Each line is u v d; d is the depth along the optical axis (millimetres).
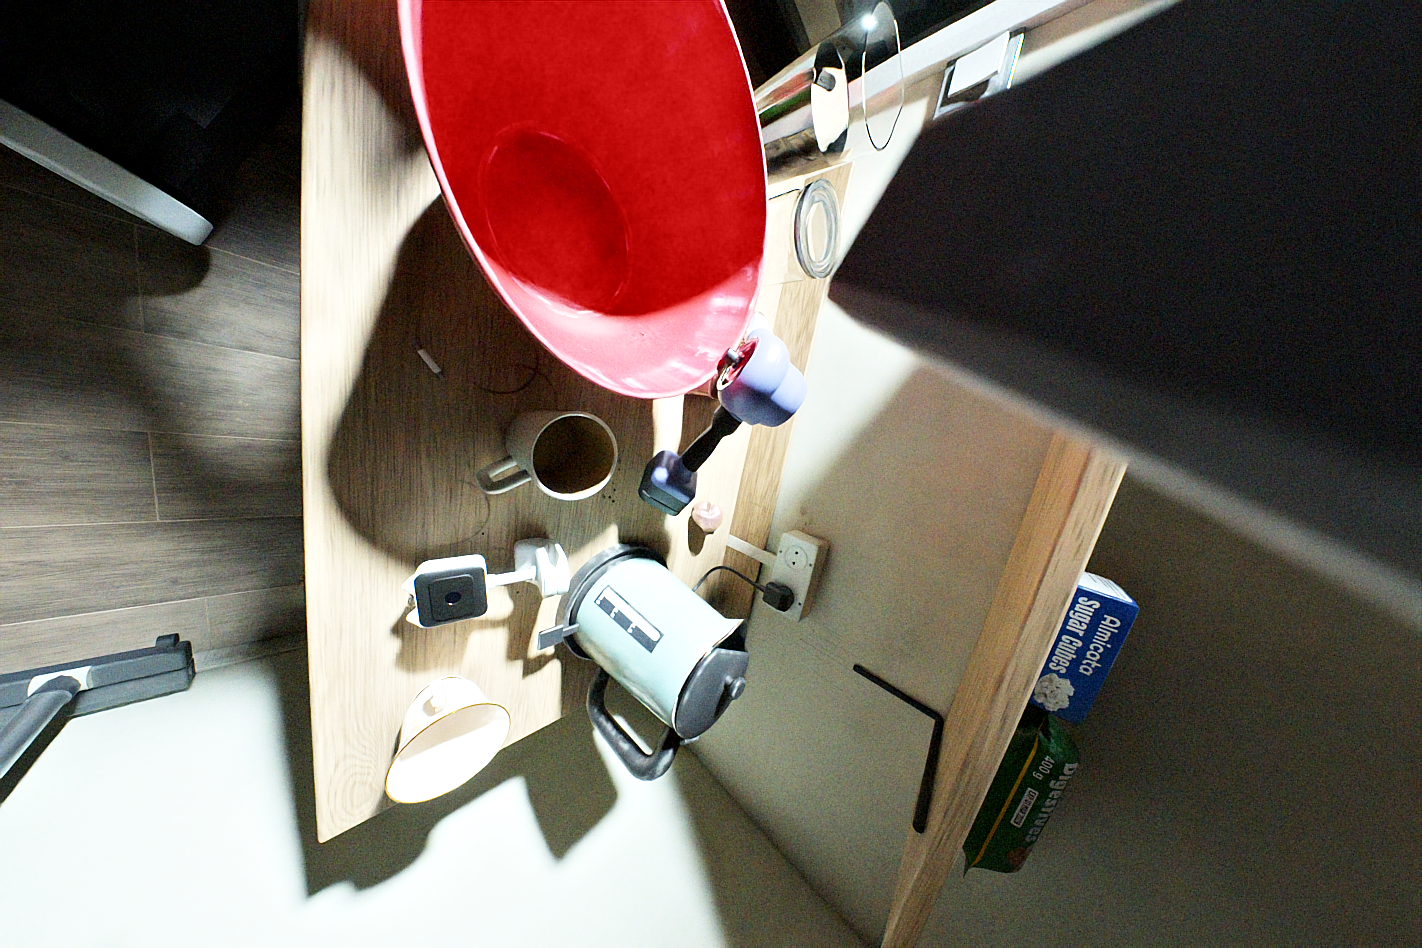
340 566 260
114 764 514
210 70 474
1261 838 275
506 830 550
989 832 302
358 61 203
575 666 468
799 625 582
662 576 433
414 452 277
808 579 527
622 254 359
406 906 444
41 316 509
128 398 583
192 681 667
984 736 242
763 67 1452
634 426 439
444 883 474
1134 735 326
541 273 305
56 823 440
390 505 274
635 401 430
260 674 715
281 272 674
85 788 480
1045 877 367
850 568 524
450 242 259
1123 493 334
